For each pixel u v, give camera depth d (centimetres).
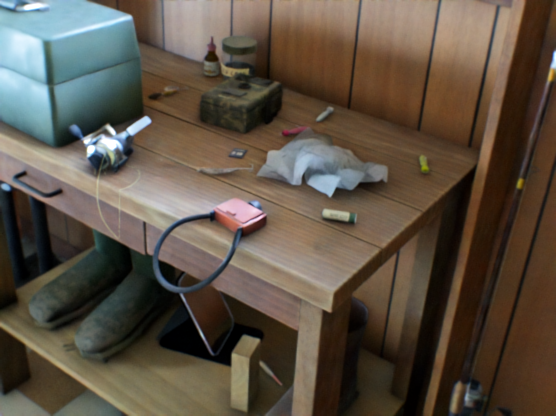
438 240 131.7
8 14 123.6
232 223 102.4
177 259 115.1
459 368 147.5
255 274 100.0
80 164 118.5
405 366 148.3
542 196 125.8
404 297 154.1
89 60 121.2
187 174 117.1
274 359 161.3
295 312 102.9
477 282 134.1
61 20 121.9
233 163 121.1
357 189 115.2
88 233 220.8
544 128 120.7
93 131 127.3
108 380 153.8
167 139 127.8
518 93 112.3
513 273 135.5
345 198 112.6
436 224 129.7
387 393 153.8
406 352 146.6
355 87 140.4
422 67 130.0
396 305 156.3
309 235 103.1
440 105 130.8
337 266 96.9
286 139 129.7
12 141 125.3
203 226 104.0
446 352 133.3
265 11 146.3
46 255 198.5
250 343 143.4
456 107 129.0
